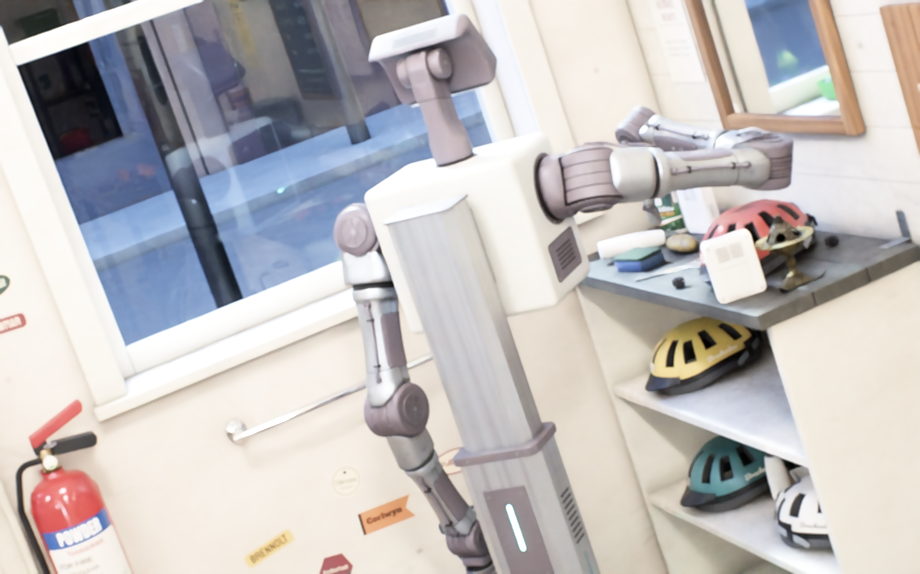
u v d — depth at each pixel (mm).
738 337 3877
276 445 3857
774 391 3665
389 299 3214
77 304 3664
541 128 3970
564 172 3007
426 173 3068
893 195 3310
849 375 3252
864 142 3332
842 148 3412
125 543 3767
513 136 4117
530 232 2974
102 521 3591
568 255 3073
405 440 3226
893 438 3298
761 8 3464
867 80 3242
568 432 4090
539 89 3959
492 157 3003
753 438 3448
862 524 3295
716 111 3829
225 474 3825
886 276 3256
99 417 3685
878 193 3356
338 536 3927
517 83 3983
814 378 3227
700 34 3704
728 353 3829
